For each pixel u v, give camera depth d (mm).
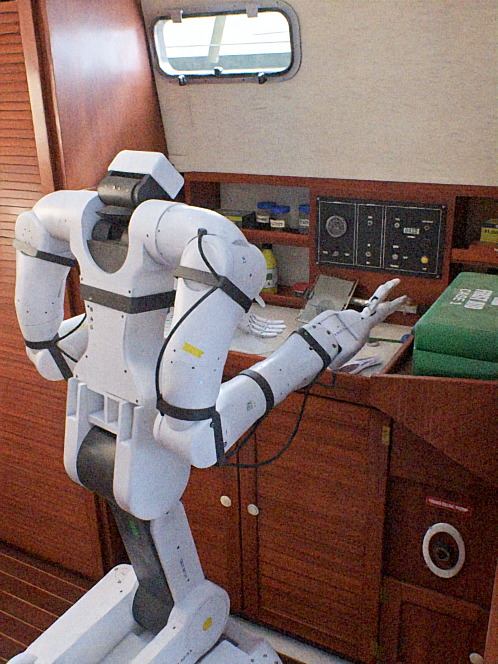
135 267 1067
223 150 1912
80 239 1146
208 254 951
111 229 1134
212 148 1926
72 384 1233
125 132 1816
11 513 2244
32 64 1559
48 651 1333
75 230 1151
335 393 1489
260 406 1086
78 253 1157
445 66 1516
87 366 1200
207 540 1882
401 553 1587
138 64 1820
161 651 1306
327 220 1826
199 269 962
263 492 1719
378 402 954
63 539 2145
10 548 2329
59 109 1592
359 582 1664
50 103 1594
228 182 1952
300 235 1897
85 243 1148
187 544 1352
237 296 962
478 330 911
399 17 1510
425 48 1517
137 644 1445
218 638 1553
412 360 1067
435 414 917
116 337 1131
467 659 1581
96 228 1151
